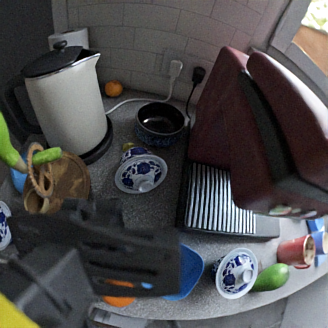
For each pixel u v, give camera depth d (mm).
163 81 423
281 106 66
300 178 59
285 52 235
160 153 353
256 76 96
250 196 89
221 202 265
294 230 306
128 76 422
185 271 226
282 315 657
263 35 210
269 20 164
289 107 59
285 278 165
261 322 658
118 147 341
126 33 290
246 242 276
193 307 193
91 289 69
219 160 290
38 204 145
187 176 301
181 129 305
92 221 92
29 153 104
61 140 229
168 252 63
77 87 176
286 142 71
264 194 78
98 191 283
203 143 258
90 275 69
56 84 148
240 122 119
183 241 263
